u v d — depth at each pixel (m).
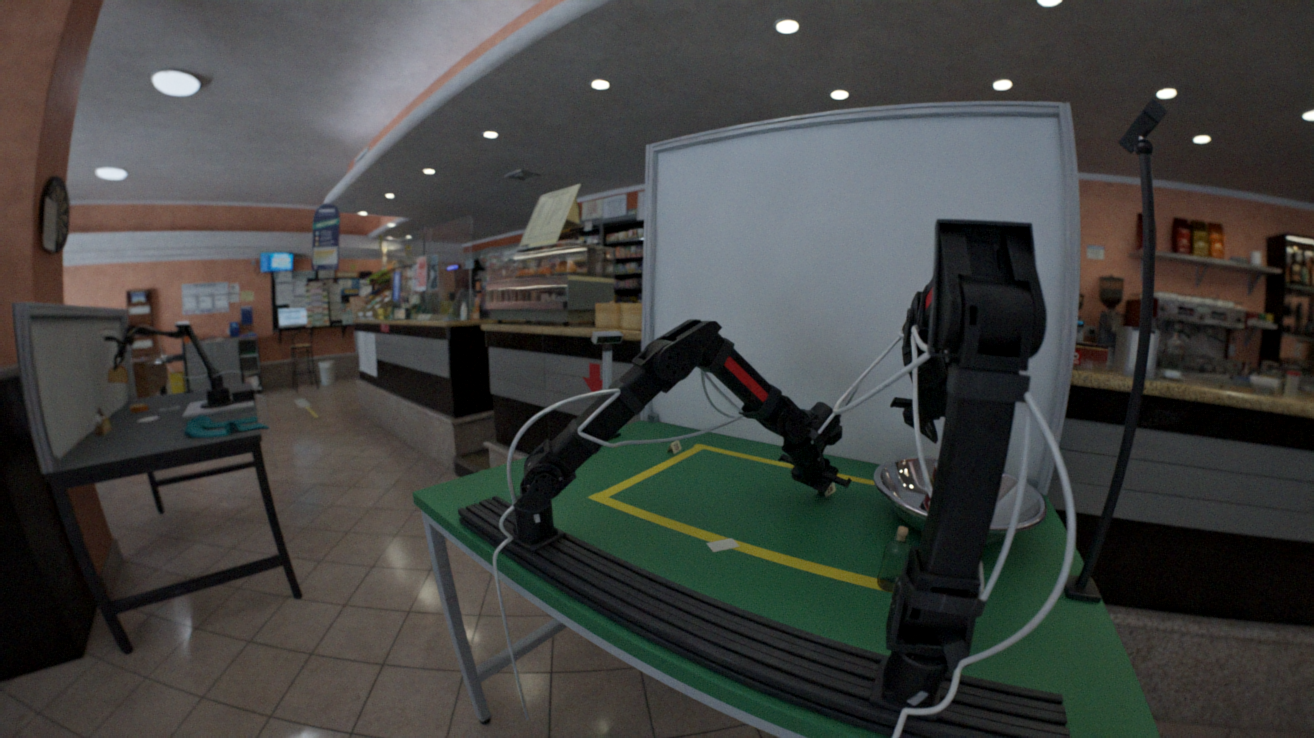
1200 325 1.514
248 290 4.723
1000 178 0.770
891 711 0.296
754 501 0.851
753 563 0.626
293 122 2.628
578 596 0.522
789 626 0.439
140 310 3.296
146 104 1.511
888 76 1.658
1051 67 1.166
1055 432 0.751
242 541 1.521
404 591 1.480
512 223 5.915
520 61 1.709
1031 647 0.356
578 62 1.766
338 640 1.119
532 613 1.473
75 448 0.696
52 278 0.704
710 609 0.477
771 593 0.547
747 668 0.378
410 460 2.953
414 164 3.018
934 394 0.553
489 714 0.943
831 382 1.105
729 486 0.929
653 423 1.439
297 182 4.140
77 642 0.522
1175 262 1.738
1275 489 0.424
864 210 0.987
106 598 0.631
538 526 0.604
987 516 0.279
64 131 0.614
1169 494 0.637
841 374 1.086
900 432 1.007
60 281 0.770
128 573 0.981
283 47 1.634
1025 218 0.752
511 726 0.941
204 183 3.287
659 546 0.678
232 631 0.971
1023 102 0.673
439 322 2.640
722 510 0.812
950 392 0.310
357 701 0.894
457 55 2.255
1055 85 1.278
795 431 0.716
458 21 1.881
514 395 2.117
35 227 0.549
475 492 0.841
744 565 0.621
